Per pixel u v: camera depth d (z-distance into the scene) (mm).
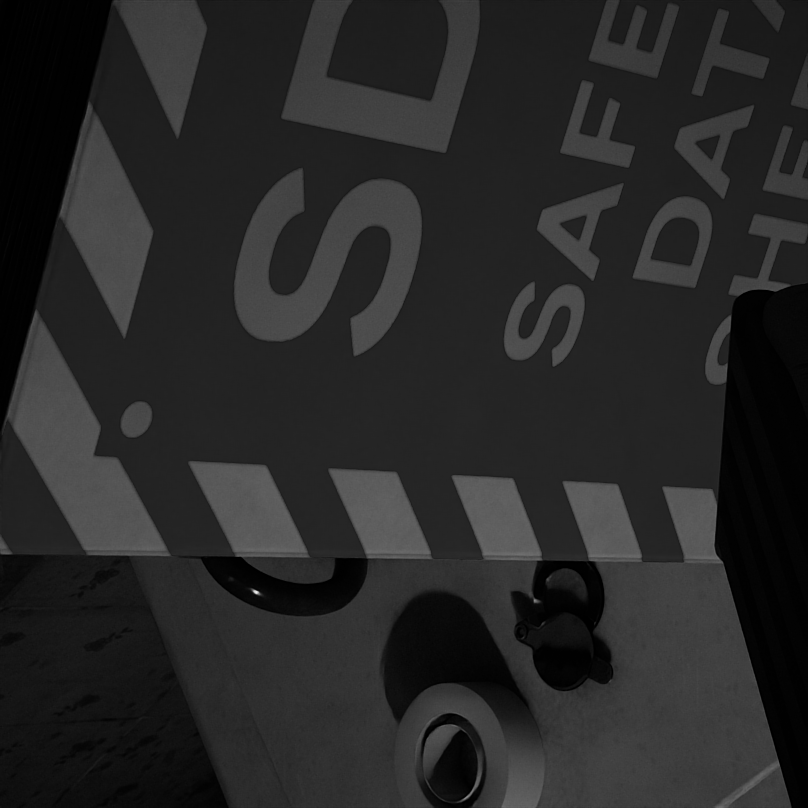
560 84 535
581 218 558
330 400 518
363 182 501
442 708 760
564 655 740
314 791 831
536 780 747
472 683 761
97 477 478
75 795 1748
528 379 565
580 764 739
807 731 143
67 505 475
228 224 478
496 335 551
